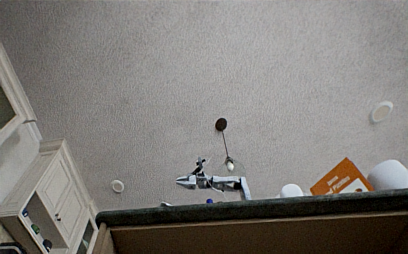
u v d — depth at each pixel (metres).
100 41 1.942
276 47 1.804
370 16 1.624
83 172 2.810
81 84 2.178
